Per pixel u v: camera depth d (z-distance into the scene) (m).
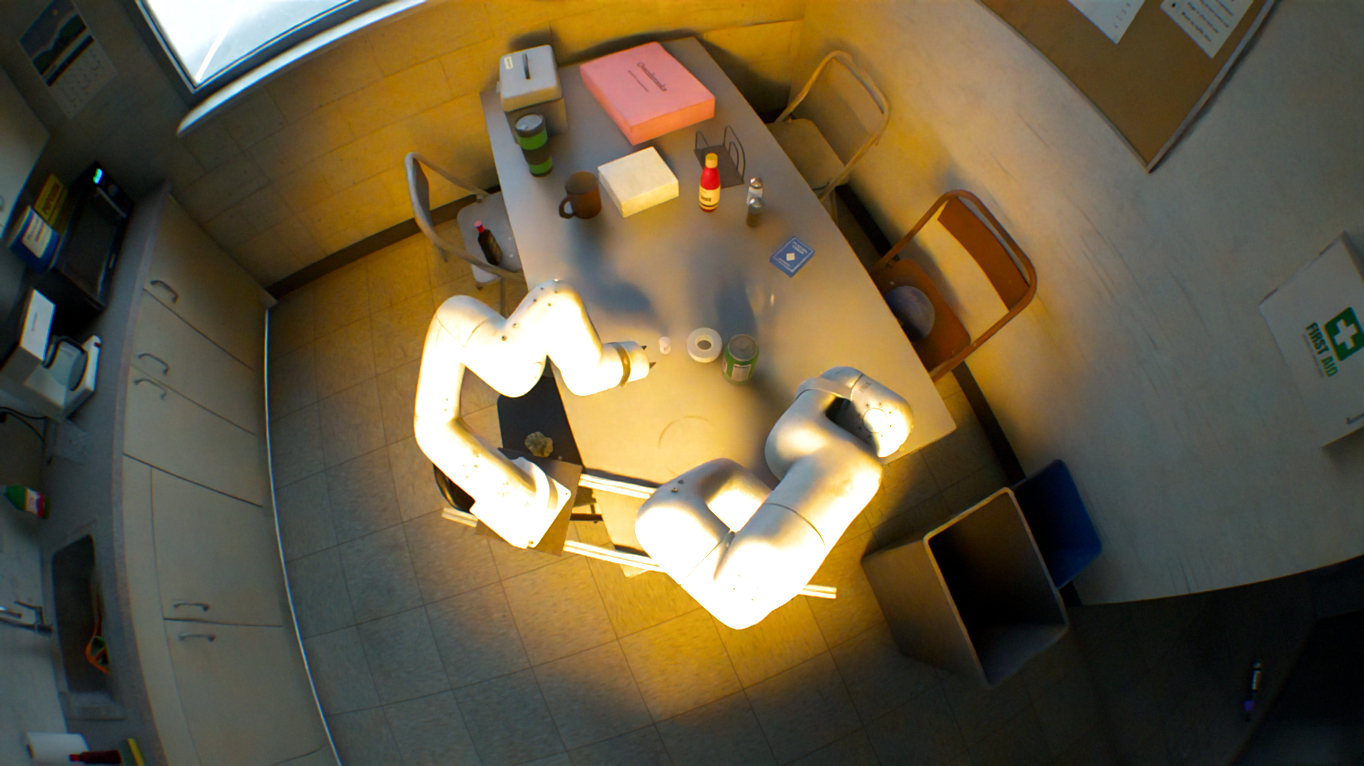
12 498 0.513
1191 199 0.770
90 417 0.798
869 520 1.704
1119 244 1.021
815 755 1.384
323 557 1.562
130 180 1.051
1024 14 0.969
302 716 1.161
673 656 1.515
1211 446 0.878
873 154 1.905
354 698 1.366
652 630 1.547
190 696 0.746
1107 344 1.163
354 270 2.054
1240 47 0.481
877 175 1.939
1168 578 1.063
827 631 1.554
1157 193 0.856
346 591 1.522
